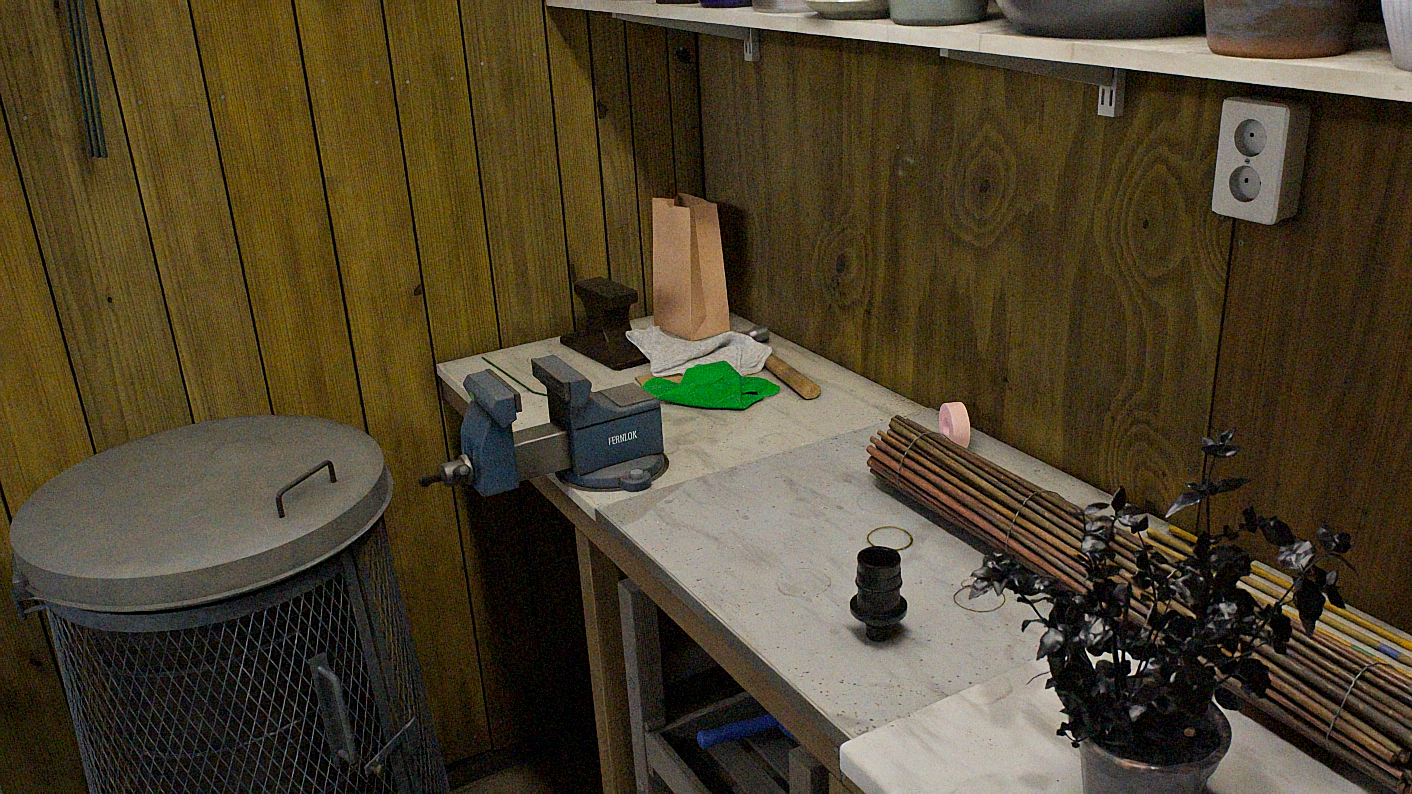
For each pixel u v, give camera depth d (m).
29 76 1.727
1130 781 0.949
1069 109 1.486
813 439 1.795
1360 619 1.259
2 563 1.918
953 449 1.514
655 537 1.533
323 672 1.642
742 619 1.348
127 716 1.704
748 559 1.470
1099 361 1.542
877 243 1.900
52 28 1.722
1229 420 1.384
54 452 1.905
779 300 2.204
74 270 1.838
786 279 2.165
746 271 2.285
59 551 1.552
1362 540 1.268
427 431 2.220
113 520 1.624
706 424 1.867
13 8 1.690
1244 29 0.914
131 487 1.718
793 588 1.403
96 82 1.772
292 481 1.623
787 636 1.313
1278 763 1.073
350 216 2.024
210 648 1.569
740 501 1.613
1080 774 1.075
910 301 1.861
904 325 1.889
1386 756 0.990
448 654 2.395
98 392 1.911
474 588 2.376
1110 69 1.388
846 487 1.635
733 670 1.365
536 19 2.077
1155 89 1.365
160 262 1.896
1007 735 1.130
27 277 1.807
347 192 2.009
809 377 2.027
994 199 1.642
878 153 1.843
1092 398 1.569
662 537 1.533
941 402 1.853
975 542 1.480
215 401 2.009
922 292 1.830
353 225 2.031
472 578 2.367
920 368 1.879
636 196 2.294
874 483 1.642
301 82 1.917
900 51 1.741
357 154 1.997
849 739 1.148
